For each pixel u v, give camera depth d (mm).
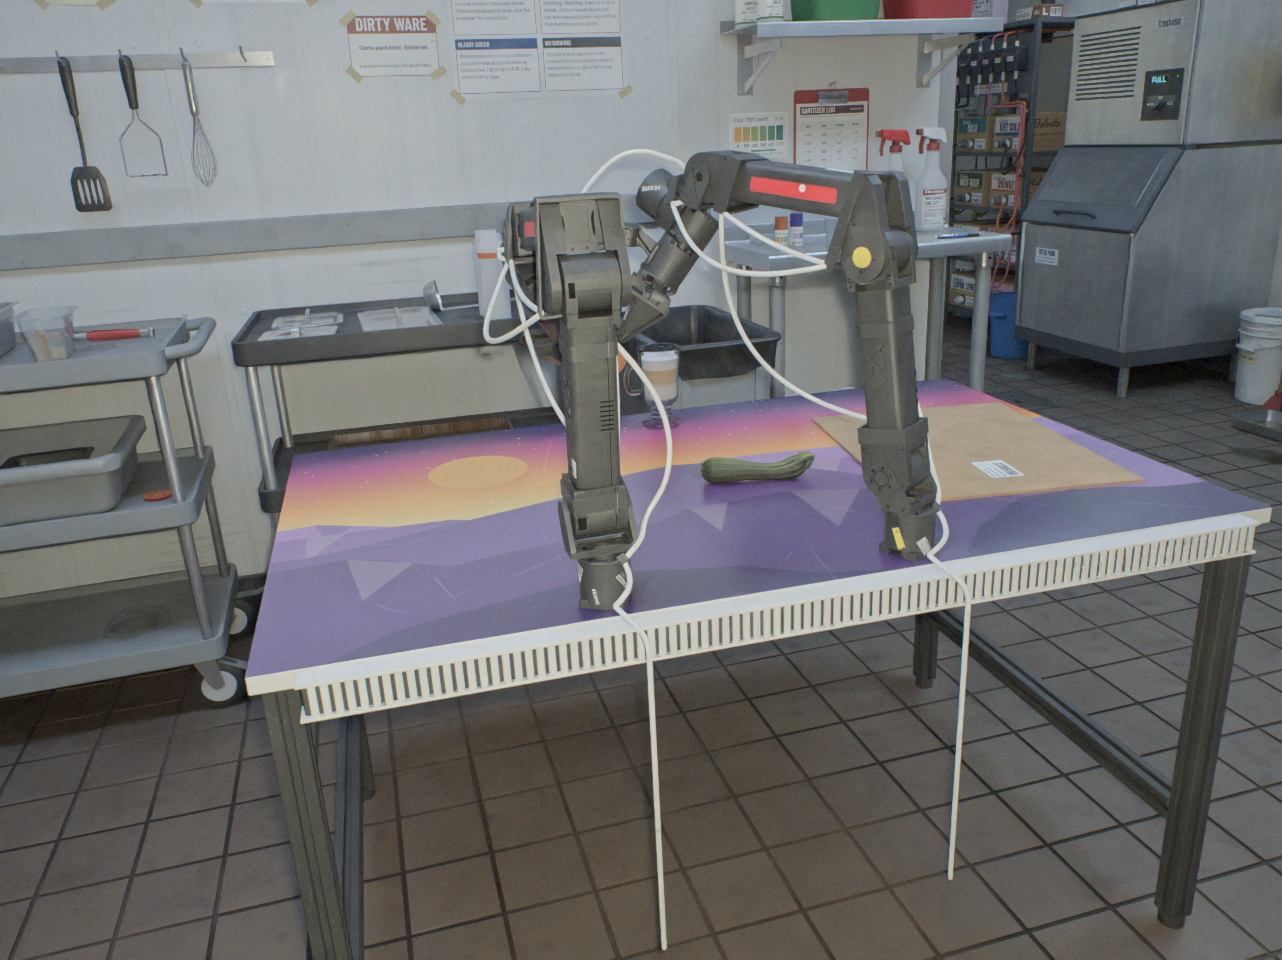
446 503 1490
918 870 1705
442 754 2095
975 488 1431
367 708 1036
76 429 2364
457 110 2481
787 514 1381
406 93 2436
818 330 2944
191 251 2392
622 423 1857
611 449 1090
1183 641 2392
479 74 2469
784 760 2019
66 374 1963
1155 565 1266
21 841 1892
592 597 1127
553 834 1838
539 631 1094
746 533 1324
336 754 2114
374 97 2419
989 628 2499
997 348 5289
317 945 1154
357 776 1670
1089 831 1777
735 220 1229
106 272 2370
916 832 1796
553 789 1965
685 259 1315
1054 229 4630
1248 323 4193
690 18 2572
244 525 2643
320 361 2571
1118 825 1792
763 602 1136
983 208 5678
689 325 2770
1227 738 2018
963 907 1620
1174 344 4379
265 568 2691
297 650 1073
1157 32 4138
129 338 2289
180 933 1648
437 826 1875
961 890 1656
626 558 1116
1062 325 4667
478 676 1062
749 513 1392
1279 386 4055
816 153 2768
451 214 2535
